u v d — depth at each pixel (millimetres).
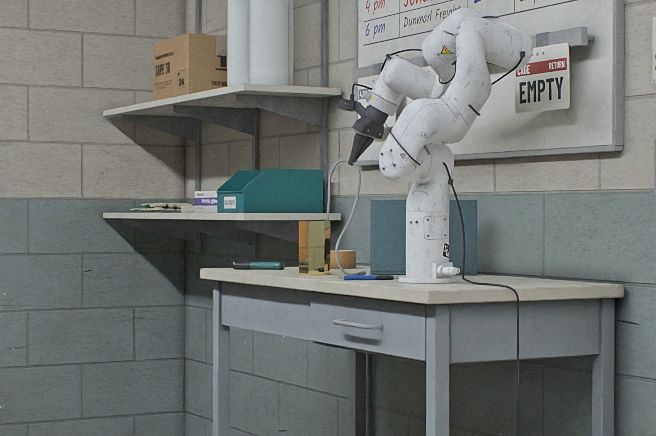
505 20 3305
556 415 3162
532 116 3210
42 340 4883
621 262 2963
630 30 2937
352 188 4010
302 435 4292
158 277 5091
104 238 4991
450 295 2722
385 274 3373
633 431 2928
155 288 5086
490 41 2862
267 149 4514
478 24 2855
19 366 4844
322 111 4145
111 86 5001
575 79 3070
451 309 2757
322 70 4145
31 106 4860
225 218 4005
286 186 4007
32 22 4860
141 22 5054
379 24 3833
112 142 5003
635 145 2923
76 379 4943
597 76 3002
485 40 2854
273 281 3309
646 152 2892
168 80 4484
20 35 4840
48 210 4891
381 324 2913
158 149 5089
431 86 3199
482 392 3425
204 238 4978
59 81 4908
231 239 4540
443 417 2740
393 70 3172
